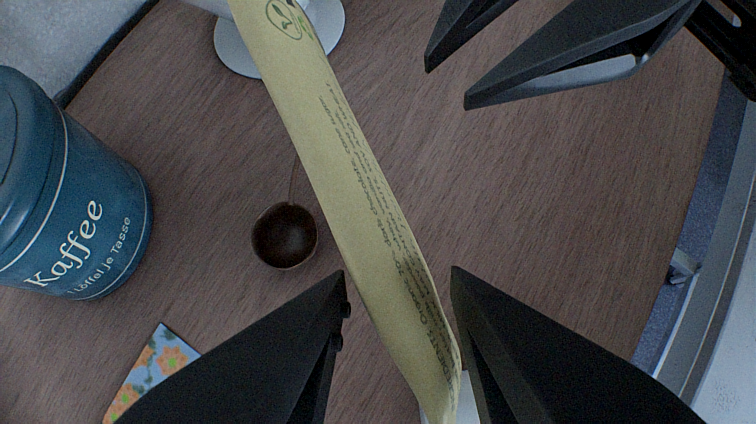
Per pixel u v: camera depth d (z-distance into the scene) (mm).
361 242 93
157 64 298
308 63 104
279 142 279
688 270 1006
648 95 294
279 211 253
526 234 263
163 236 260
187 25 309
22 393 227
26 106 153
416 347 93
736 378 203
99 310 246
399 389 236
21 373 231
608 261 258
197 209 266
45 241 170
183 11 313
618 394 53
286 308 87
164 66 298
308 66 103
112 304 247
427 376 92
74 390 230
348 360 241
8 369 231
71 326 242
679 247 1163
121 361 237
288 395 67
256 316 247
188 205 266
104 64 300
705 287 257
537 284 254
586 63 124
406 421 231
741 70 121
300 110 95
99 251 211
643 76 299
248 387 60
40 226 163
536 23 310
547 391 56
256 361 67
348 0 314
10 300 245
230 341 73
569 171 275
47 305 245
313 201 268
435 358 94
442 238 262
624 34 103
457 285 103
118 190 221
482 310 83
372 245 94
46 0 240
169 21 311
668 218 266
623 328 246
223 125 283
